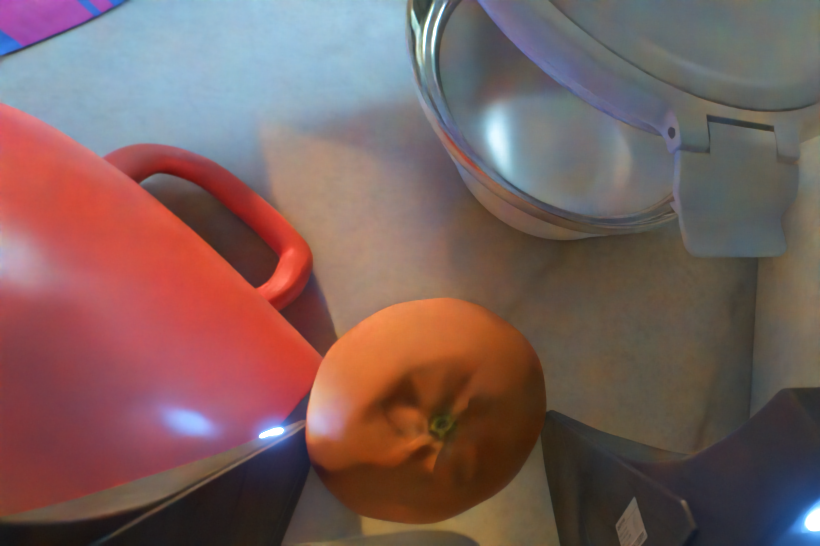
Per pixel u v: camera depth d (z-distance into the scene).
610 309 0.263
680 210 0.108
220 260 0.145
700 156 0.104
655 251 0.284
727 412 0.283
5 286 0.096
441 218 0.231
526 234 0.250
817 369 0.246
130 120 0.185
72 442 0.101
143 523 0.057
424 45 0.178
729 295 0.303
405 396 0.107
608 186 0.268
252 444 0.093
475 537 0.209
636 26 0.104
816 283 0.262
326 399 0.107
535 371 0.130
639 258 0.278
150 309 0.115
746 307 0.307
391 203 0.223
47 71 0.177
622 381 0.257
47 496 0.100
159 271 0.120
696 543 0.066
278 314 0.155
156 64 0.193
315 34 0.223
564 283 0.254
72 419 0.101
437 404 0.108
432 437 0.107
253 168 0.201
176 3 0.201
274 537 0.101
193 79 0.198
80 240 0.108
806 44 0.131
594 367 0.251
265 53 0.212
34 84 0.175
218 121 0.198
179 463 0.114
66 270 0.104
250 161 0.201
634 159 0.273
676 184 0.104
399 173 0.227
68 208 0.109
